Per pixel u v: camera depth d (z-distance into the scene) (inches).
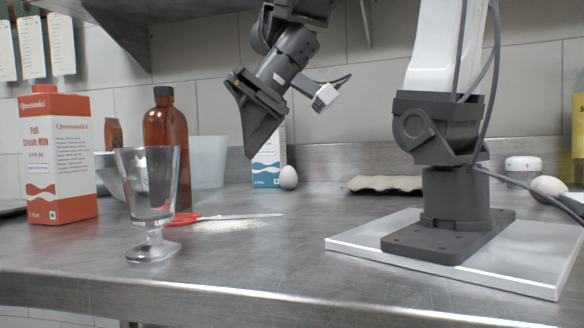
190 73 41.87
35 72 47.78
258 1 36.45
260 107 21.29
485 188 13.92
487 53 31.91
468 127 14.68
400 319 9.63
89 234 19.22
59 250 16.50
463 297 10.17
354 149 35.12
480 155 14.67
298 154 37.06
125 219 22.62
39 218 22.17
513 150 30.78
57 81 48.54
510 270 10.83
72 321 50.54
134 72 44.41
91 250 16.27
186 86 42.17
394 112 15.25
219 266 13.39
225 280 12.04
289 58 20.81
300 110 37.83
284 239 16.46
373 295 10.47
